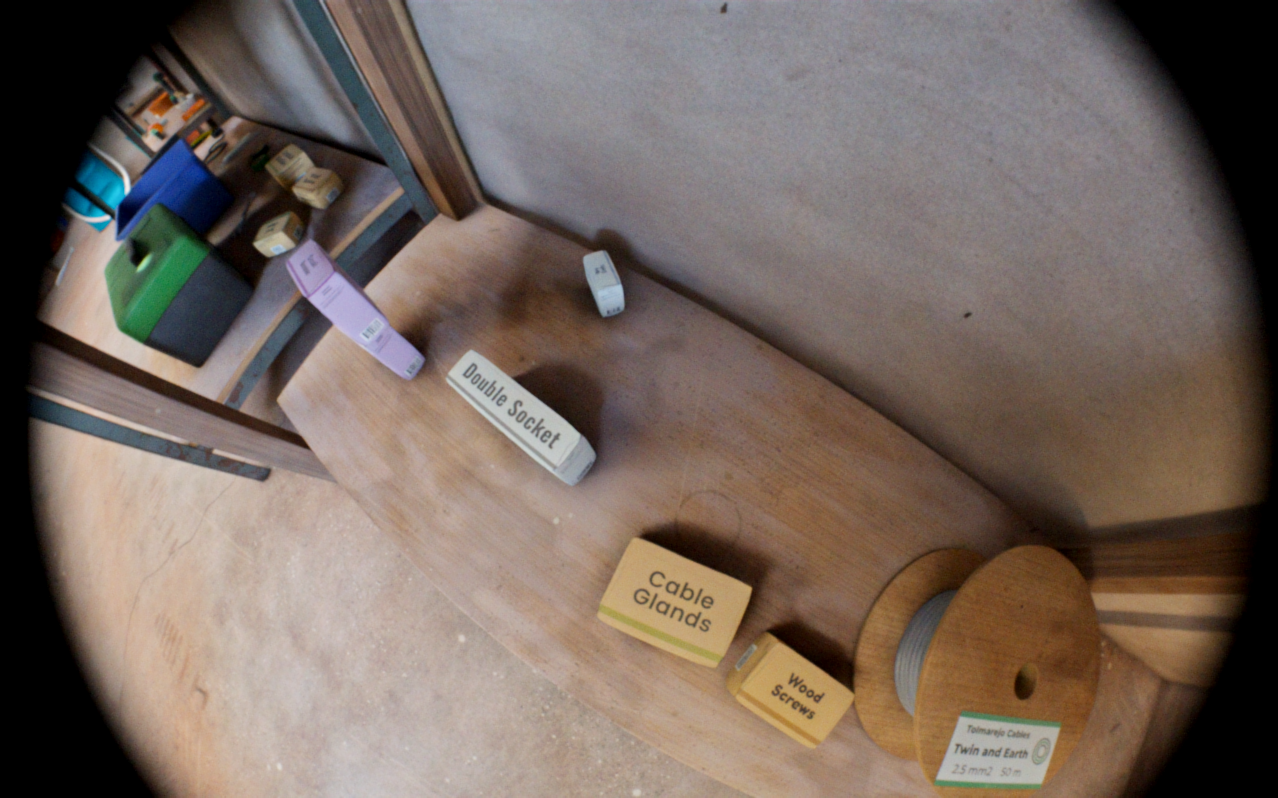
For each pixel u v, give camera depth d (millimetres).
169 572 507
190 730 390
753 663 304
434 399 430
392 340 378
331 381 441
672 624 300
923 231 236
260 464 603
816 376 437
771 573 367
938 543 370
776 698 284
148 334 339
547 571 369
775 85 210
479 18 253
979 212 194
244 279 480
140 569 500
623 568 316
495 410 328
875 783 282
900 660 314
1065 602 232
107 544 509
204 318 429
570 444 318
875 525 380
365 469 401
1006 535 368
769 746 306
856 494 391
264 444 398
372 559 552
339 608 519
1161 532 233
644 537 380
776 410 423
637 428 417
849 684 324
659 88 258
